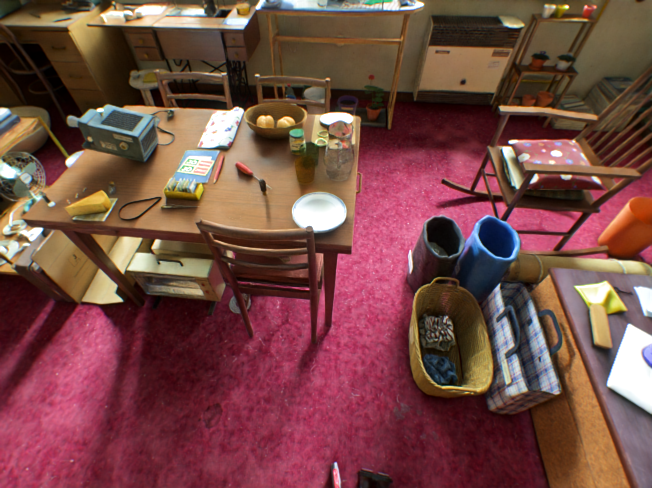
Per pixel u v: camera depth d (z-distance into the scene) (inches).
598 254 77.93
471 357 59.25
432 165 99.35
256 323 68.24
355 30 106.43
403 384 60.34
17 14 99.58
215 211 46.59
